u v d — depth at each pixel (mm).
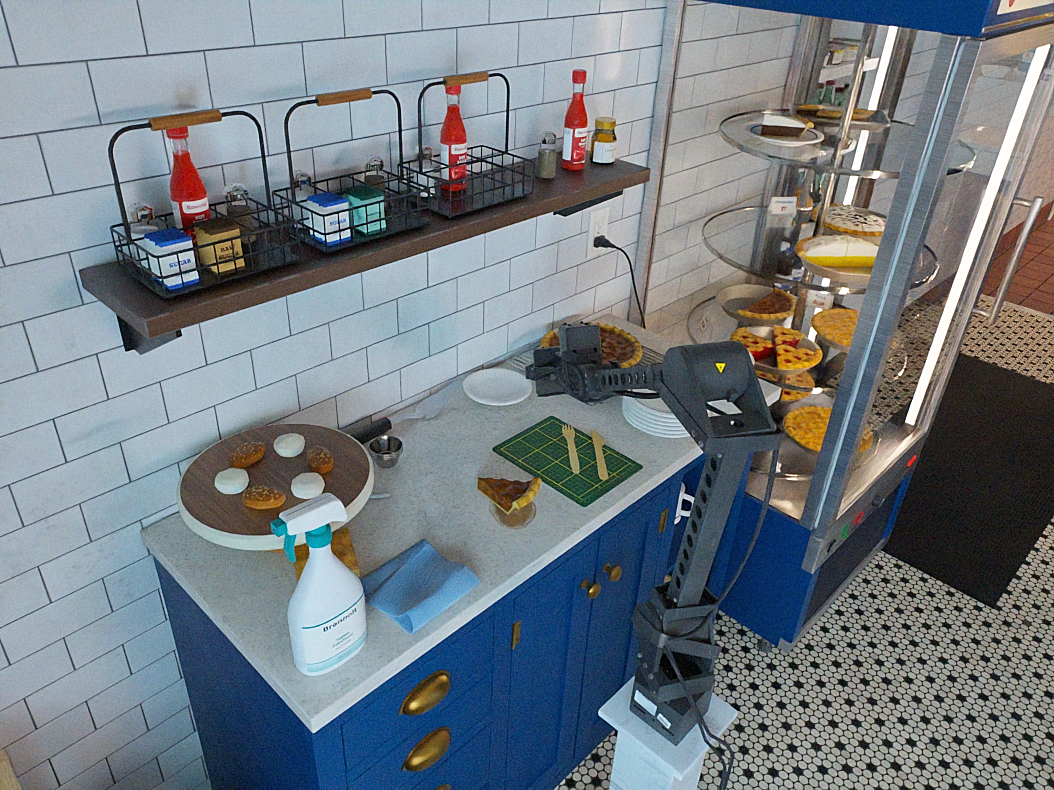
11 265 1060
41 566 1253
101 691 1427
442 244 1312
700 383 931
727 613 2332
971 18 1414
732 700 2185
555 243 1853
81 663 1374
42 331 1117
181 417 1325
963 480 3067
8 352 1097
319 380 1505
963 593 2567
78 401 1192
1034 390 3668
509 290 1803
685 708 1127
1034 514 2913
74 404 1189
